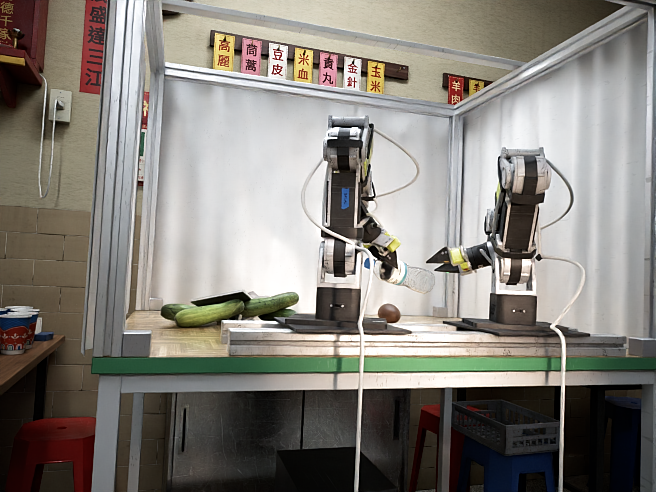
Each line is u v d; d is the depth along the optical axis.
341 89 1.800
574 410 2.839
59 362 2.069
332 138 0.952
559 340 1.005
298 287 1.793
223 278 1.718
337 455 1.449
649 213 1.097
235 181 1.742
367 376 0.893
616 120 1.272
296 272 1.792
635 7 1.121
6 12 2.044
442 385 0.931
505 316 1.039
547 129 1.496
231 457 1.826
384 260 1.246
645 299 1.094
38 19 1.962
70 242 2.096
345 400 1.983
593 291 1.302
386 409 2.034
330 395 1.965
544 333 0.977
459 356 0.942
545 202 1.485
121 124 0.798
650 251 1.091
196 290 1.684
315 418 1.944
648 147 1.109
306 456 1.430
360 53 2.519
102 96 0.786
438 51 1.478
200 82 1.697
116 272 0.780
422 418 2.252
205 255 1.704
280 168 1.778
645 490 1.067
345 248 0.952
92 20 2.150
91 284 0.837
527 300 1.039
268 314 1.363
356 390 1.998
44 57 2.090
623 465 2.443
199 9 1.299
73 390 2.082
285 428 1.889
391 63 2.548
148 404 2.167
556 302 1.438
